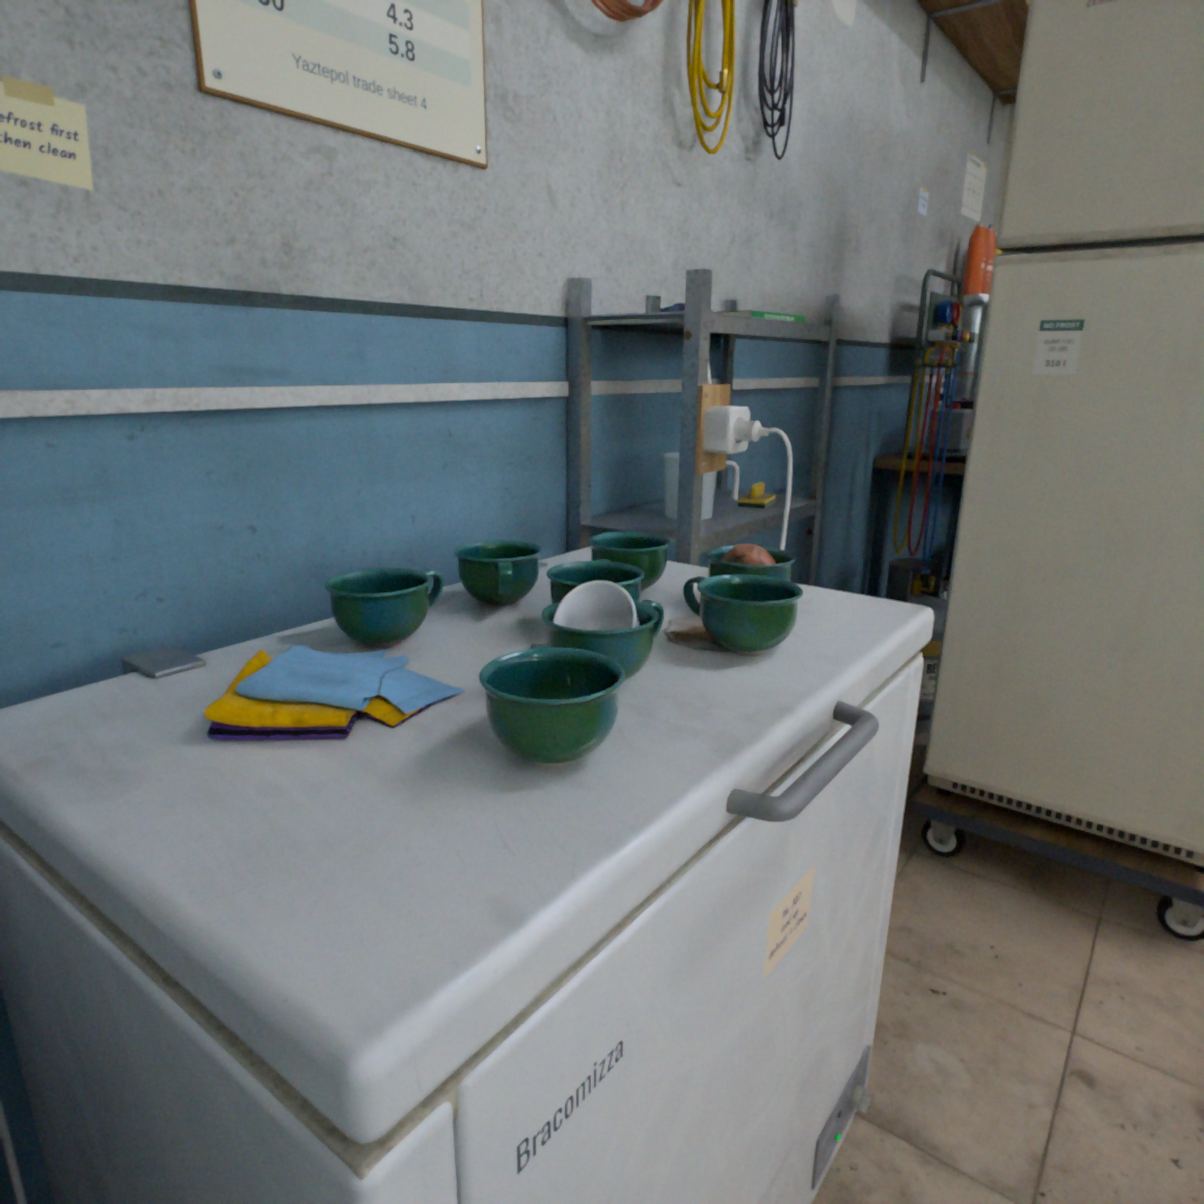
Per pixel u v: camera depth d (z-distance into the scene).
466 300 1.200
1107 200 1.452
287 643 0.890
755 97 1.747
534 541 1.423
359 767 0.619
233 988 0.414
